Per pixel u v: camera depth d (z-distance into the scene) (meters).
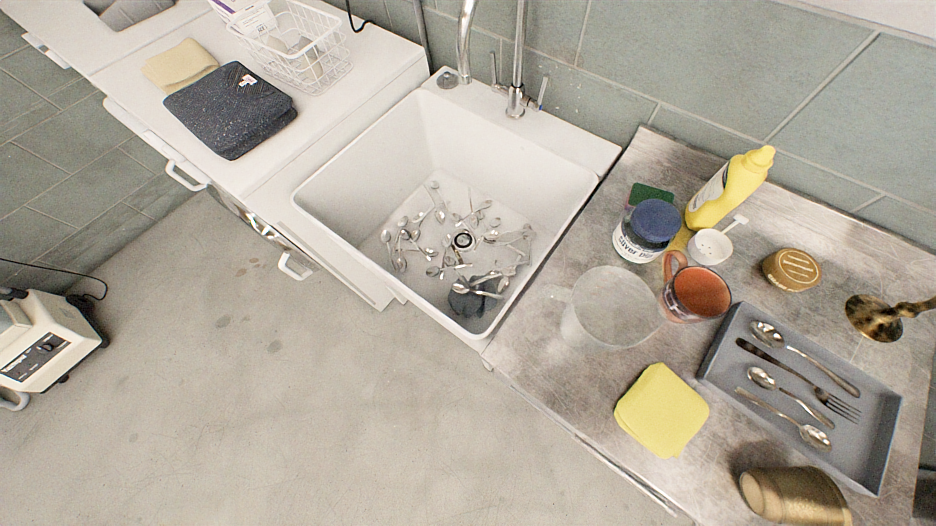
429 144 1.057
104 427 1.340
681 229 0.655
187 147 0.726
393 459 1.261
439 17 0.828
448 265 0.971
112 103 1.148
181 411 1.358
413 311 1.521
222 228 1.756
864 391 0.514
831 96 0.491
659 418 0.487
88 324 1.460
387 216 1.071
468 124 0.892
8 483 1.262
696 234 0.616
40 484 1.257
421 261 1.005
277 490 1.227
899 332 0.550
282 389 1.385
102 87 0.828
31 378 1.295
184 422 1.339
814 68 0.480
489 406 1.334
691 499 0.462
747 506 0.457
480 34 0.792
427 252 1.014
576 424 0.508
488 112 0.847
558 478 1.219
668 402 0.496
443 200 1.078
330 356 1.441
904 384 0.519
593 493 1.196
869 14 0.412
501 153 0.897
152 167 1.633
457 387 1.369
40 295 1.406
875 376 0.526
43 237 1.448
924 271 0.580
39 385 1.326
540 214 0.996
